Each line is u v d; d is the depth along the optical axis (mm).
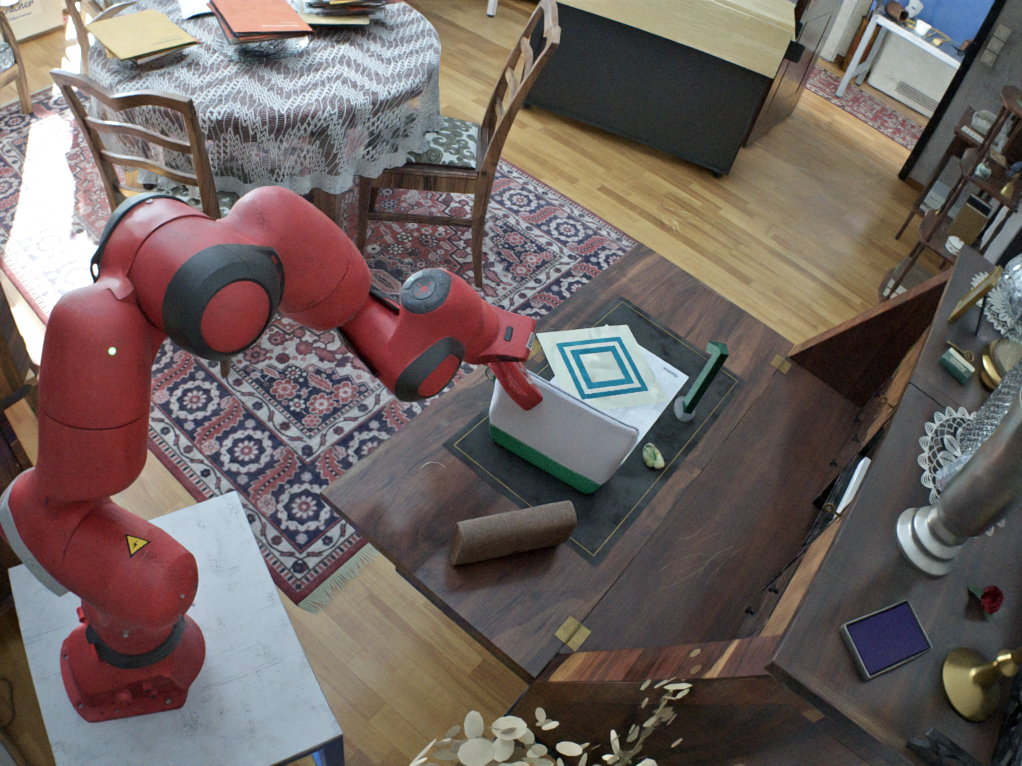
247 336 606
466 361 1052
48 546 655
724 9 2948
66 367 559
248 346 621
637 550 1212
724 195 3562
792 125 4359
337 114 1931
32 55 3362
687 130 3480
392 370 941
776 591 1063
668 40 3178
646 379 1470
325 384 2306
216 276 563
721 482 1340
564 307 1564
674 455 1359
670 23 3079
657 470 1328
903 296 1379
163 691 916
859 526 763
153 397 2139
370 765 1611
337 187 2070
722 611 1165
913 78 5109
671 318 1612
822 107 4714
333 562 1927
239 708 940
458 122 2511
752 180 3736
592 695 942
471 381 1380
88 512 681
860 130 4618
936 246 2757
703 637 1128
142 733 883
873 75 5283
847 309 3161
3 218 2506
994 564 765
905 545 747
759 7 2989
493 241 2931
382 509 1169
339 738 961
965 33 4486
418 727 1695
